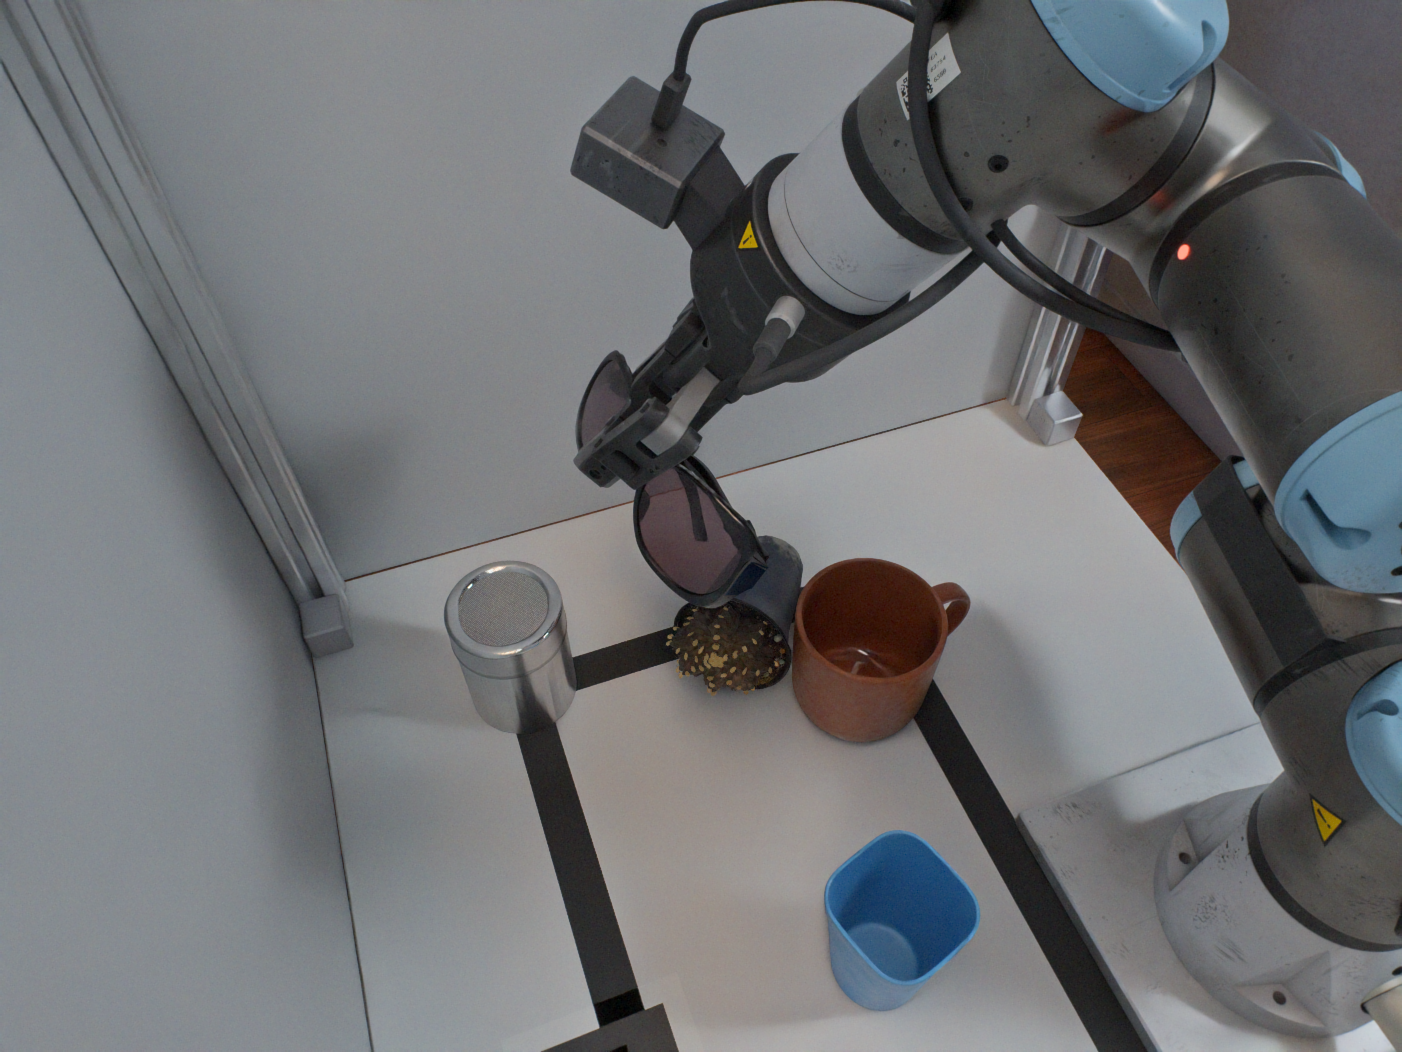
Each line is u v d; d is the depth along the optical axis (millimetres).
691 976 569
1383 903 448
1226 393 294
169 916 329
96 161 450
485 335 621
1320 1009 515
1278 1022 527
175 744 381
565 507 763
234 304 549
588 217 585
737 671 645
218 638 480
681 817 627
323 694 681
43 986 243
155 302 501
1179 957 559
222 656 478
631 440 410
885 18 557
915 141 304
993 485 794
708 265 384
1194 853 574
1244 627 502
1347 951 487
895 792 637
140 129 468
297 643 663
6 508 296
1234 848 525
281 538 647
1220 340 295
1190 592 730
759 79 558
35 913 248
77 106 431
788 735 661
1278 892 496
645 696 679
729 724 666
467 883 602
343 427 636
